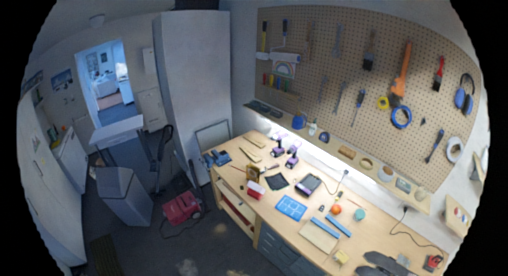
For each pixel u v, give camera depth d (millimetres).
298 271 889
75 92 1708
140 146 2729
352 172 961
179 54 1176
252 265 1270
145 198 1574
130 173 1357
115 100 4899
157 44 1195
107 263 915
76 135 1962
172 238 1429
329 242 711
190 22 1092
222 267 1234
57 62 1167
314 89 994
